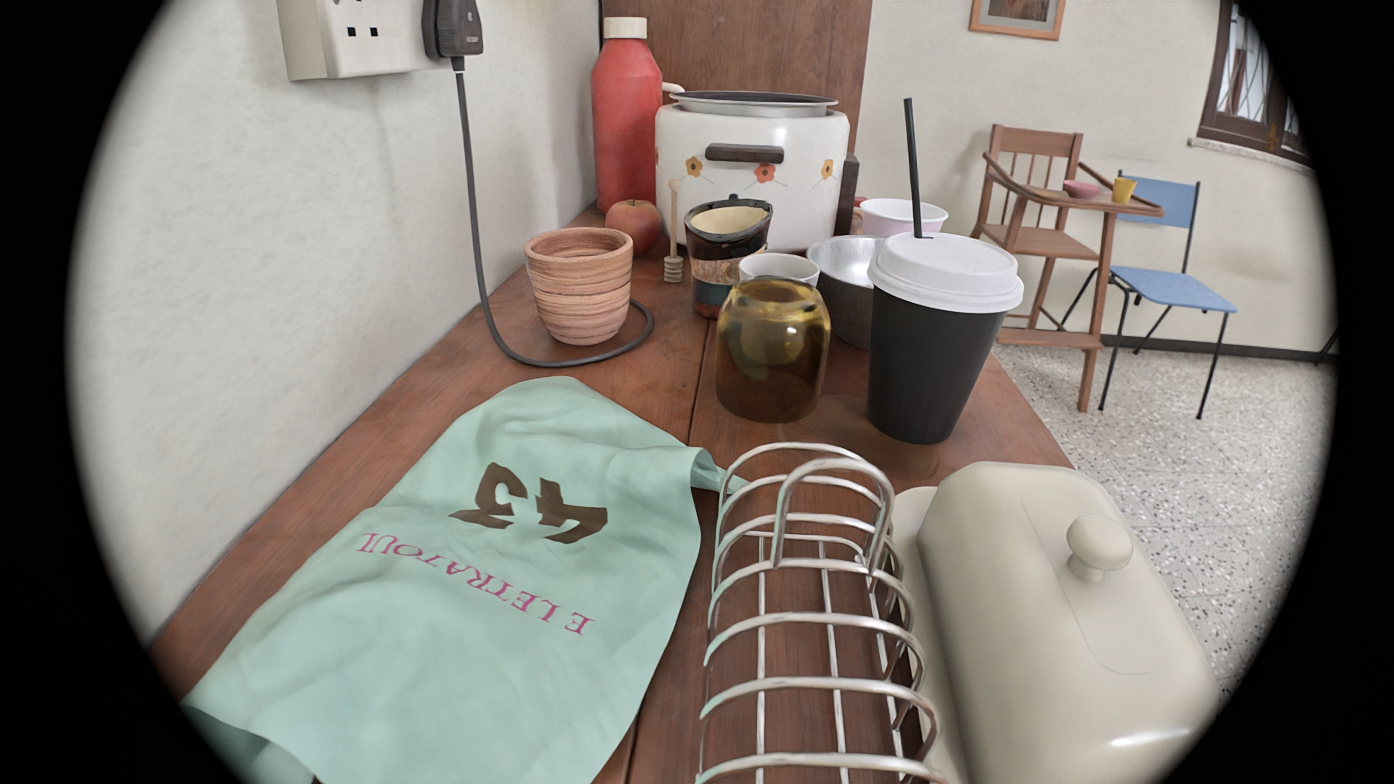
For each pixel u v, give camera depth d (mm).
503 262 619
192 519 247
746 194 593
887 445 358
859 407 395
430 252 469
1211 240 2102
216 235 257
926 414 343
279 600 191
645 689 204
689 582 261
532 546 260
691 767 187
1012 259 316
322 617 177
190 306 244
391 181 405
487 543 257
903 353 329
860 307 431
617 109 757
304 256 323
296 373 323
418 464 308
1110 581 188
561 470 281
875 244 537
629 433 332
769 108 579
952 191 2142
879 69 1963
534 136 679
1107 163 2020
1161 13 1739
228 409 272
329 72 288
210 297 256
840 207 666
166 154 220
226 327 268
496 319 510
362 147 367
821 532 291
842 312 446
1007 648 176
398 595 197
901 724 188
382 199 396
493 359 444
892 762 125
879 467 339
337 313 358
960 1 1825
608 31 736
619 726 189
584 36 838
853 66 885
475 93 521
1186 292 1784
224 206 260
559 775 171
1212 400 1983
